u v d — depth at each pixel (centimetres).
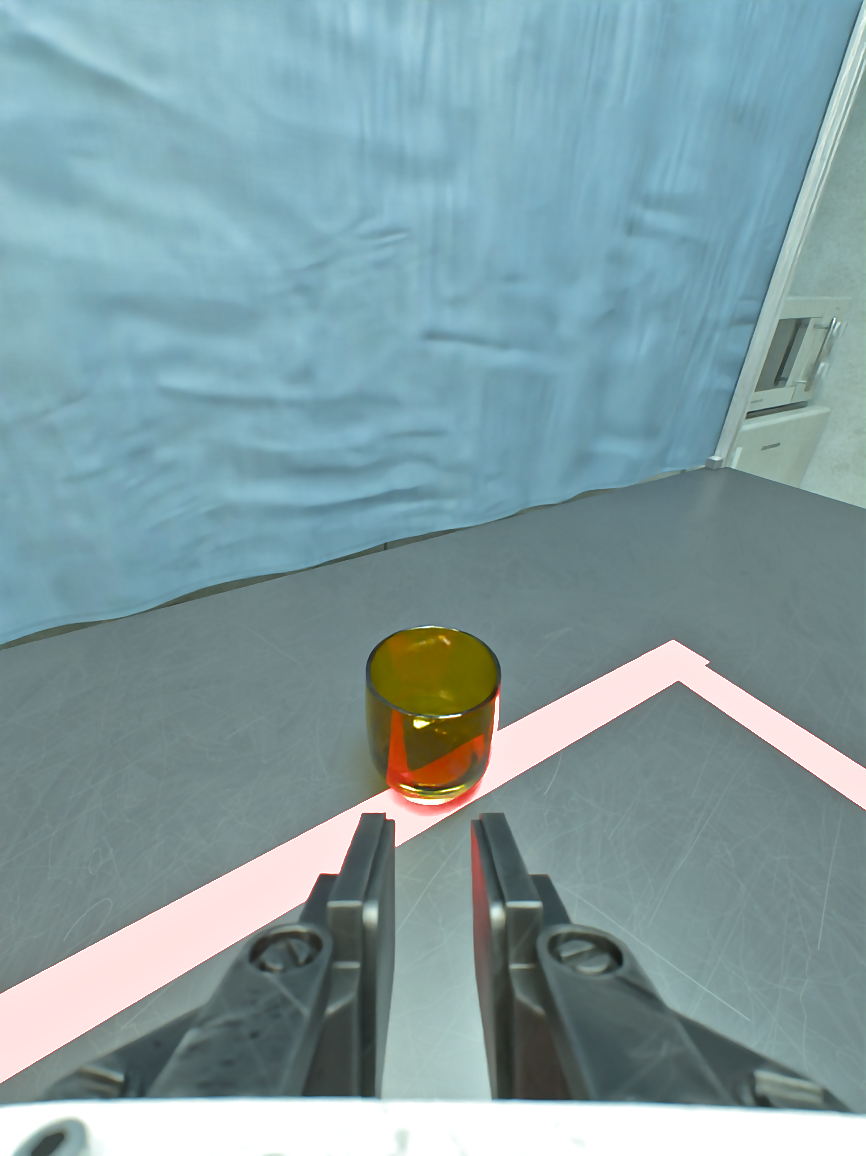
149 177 34.5
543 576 52.8
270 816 29.2
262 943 6.7
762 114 58.5
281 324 42.0
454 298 49.4
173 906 25.0
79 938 23.8
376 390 49.7
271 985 5.8
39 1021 21.2
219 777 31.4
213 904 25.1
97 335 36.4
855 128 127.3
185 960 23.0
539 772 32.0
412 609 47.3
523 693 38.0
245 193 37.0
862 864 27.3
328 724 35.1
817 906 25.4
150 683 38.4
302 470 48.7
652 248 59.5
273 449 46.5
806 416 134.6
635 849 27.8
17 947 23.5
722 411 80.6
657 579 52.6
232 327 40.7
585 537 60.8
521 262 50.6
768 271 70.8
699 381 74.9
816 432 141.5
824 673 40.4
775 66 56.4
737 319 72.1
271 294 40.7
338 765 32.2
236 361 41.9
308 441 47.8
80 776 31.3
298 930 6.9
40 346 34.5
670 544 59.5
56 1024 21.1
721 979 22.7
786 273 69.3
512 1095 6.7
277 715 35.8
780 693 38.3
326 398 47.1
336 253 42.2
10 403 35.6
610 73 47.1
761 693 38.3
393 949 10.0
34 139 30.6
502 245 48.7
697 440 80.8
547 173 48.0
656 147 53.9
